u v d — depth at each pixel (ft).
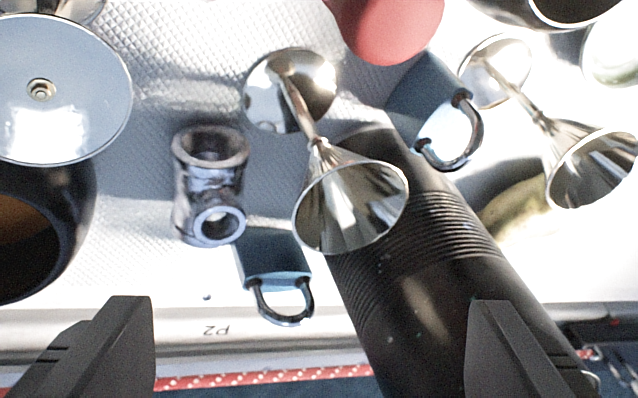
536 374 0.303
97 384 0.299
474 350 0.386
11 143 0.716
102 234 1.297
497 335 0.342
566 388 0.292
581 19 1.078
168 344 1.681
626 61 1.436
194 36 1.081
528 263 1.929
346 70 1.233
